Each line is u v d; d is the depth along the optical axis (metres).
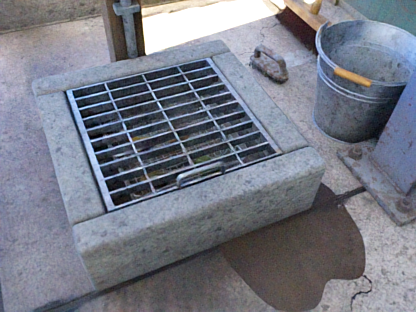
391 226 0.969
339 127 1.105
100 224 0.741
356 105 1.015
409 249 0.929
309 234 0.943
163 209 0.769
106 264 0.761
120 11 0.974
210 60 1.106
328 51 1.138
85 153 0.864
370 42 1.147
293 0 1.454
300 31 1.450
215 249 0.914
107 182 0.826
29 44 1.405
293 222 0.963
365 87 0.958
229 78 1.053
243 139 0.922
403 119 0.940
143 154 0.870
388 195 1.005
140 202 0.793
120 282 0.838
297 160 0.868
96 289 0.817
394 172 1.018
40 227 0.926
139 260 0.804
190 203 0.781
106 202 0.780
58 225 0.932
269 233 0.940
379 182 1.032
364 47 1.160
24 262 0.868
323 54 0.995
